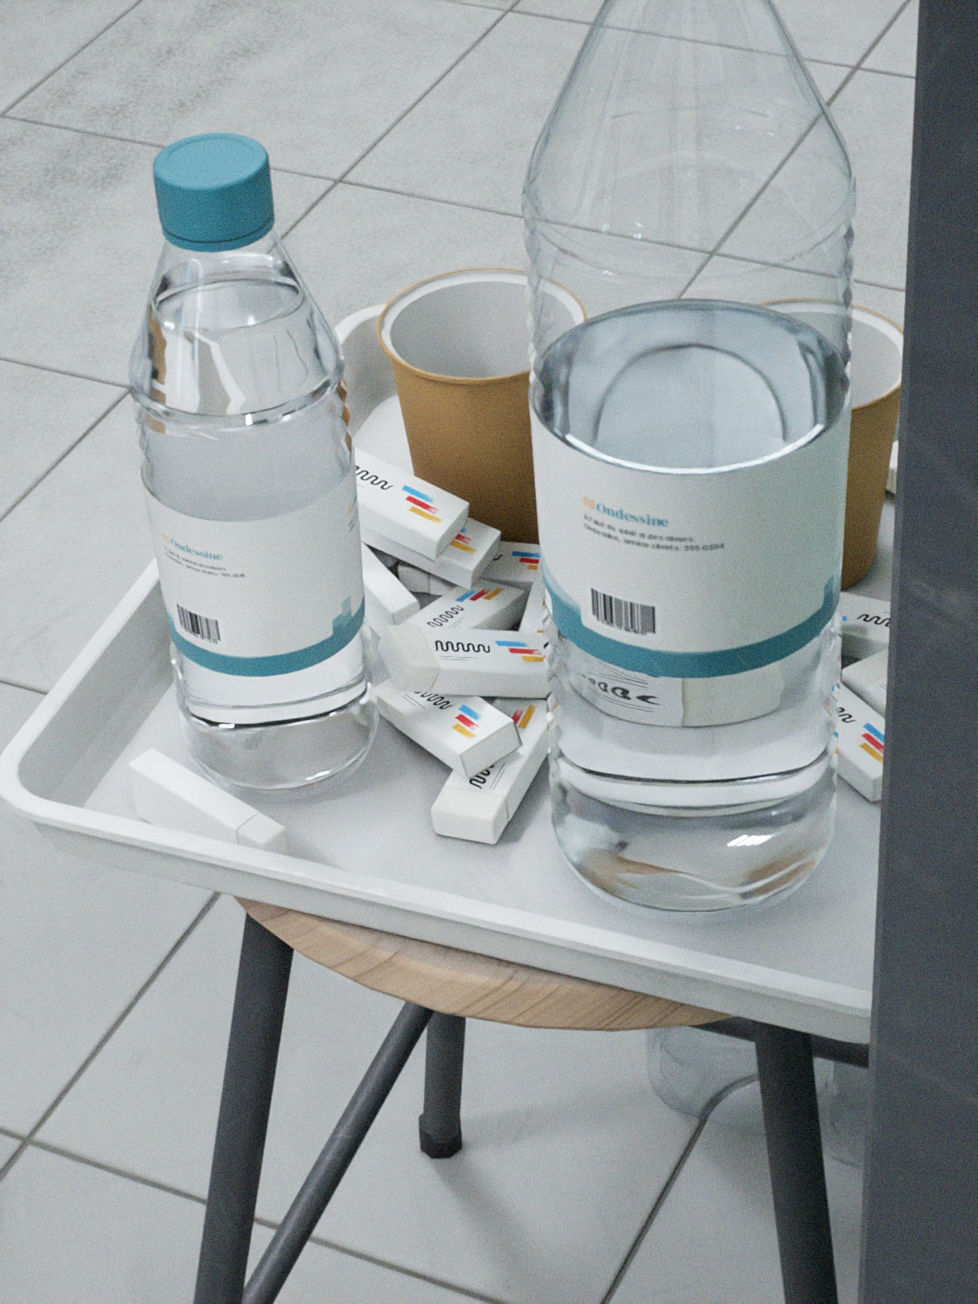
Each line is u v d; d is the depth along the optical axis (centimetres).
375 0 239.0
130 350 198.0
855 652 95.3
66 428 190.8
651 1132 139.7
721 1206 135.8
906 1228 56.6
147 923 153.0
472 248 206.5
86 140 222.3
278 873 84.9
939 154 42.0
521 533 100.2
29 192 216.2
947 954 51.6
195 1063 144.8
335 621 87.6
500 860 88.6
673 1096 141.5
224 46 233.8
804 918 86.0
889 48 227.7
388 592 95.9
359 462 97.7
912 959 52.1
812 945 85.1
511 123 221.0
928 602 47.0
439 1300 132.3
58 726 91.4
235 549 84.4
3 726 166.6
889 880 51.2
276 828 86.8
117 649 94.4
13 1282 134.4
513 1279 133.0
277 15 237.7
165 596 88.0
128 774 92.7
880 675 92.6
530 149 217.6
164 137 222.1
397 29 234.6
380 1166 138.8
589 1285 132.5
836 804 89.9
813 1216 92.9
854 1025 80.8
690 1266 133.1
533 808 90.5
